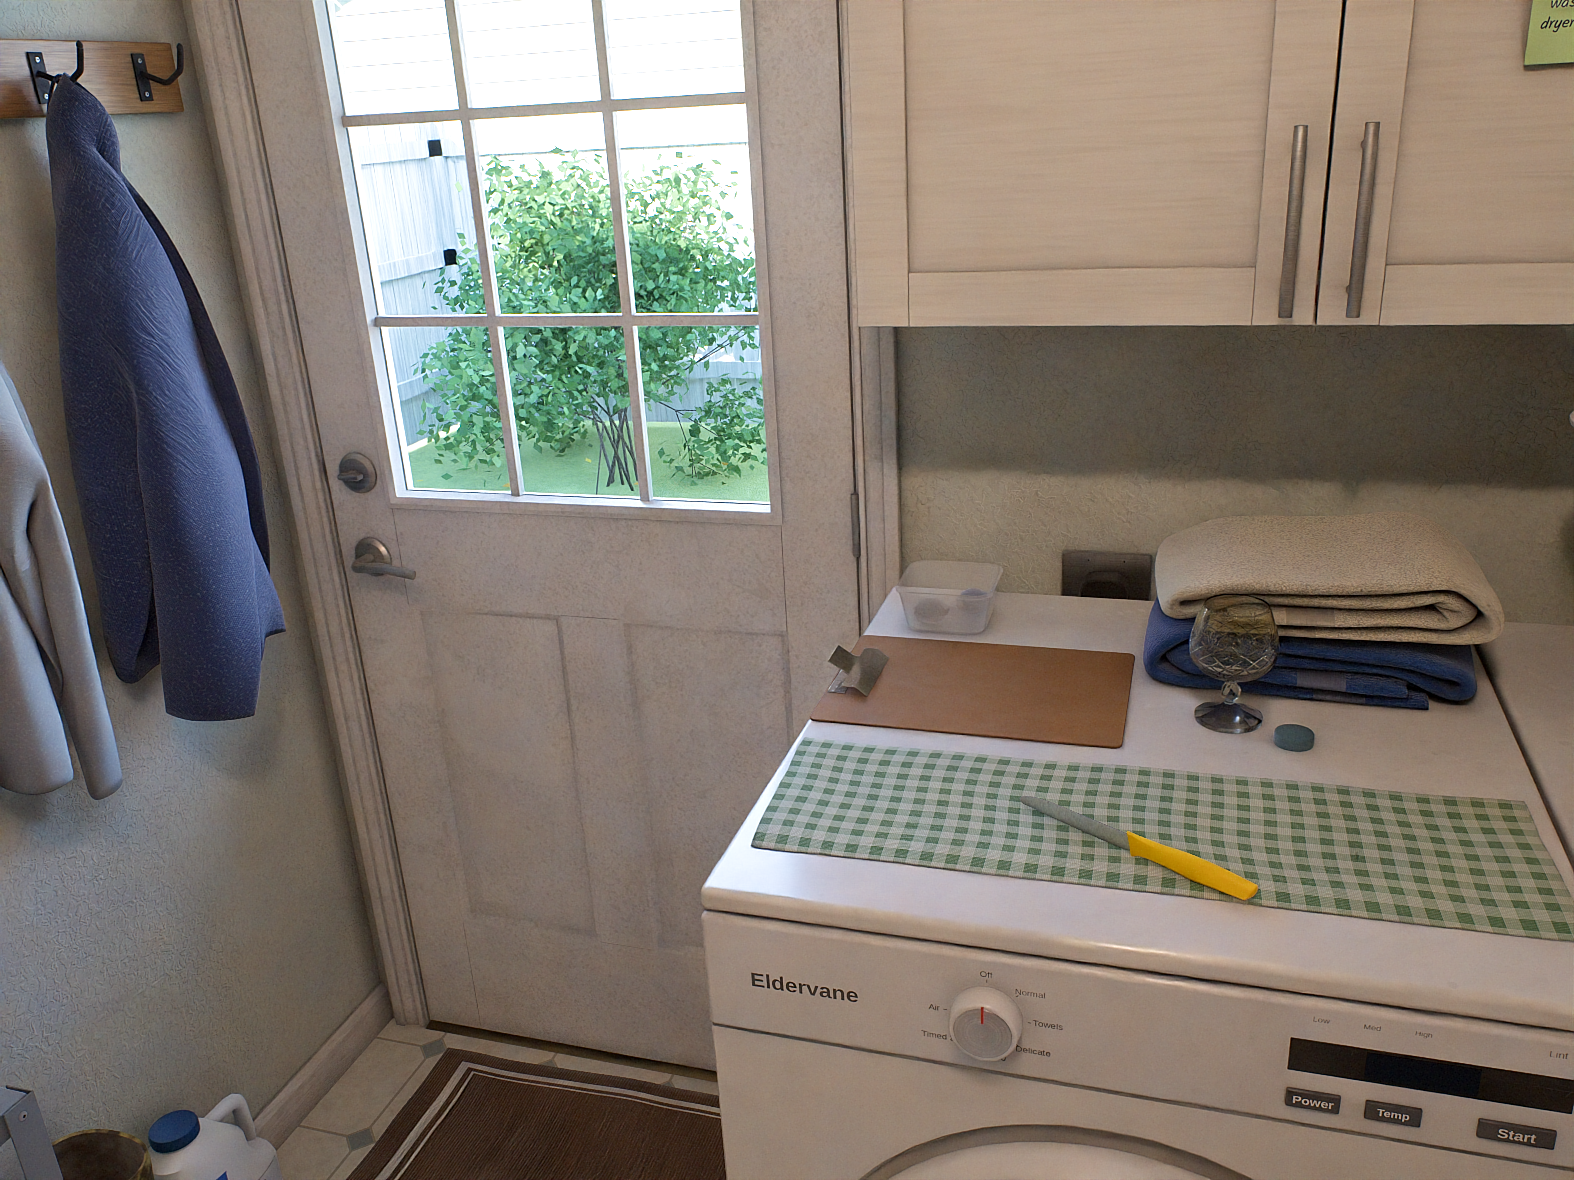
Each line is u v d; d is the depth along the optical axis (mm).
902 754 1271
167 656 1740
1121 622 1558
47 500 1455
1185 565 1409
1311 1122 979
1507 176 1145
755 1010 1105
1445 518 1567
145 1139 1891
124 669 1741
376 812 2271
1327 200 1189
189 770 1931
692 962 2187
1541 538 1543
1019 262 1298
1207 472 1633
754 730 1984
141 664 1766
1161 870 1063
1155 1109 1023
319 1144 2167
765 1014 1103
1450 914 988
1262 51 1167
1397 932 974
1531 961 935
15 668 1467
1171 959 968
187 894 1943
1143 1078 1010
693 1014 2229
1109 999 993
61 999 1732
